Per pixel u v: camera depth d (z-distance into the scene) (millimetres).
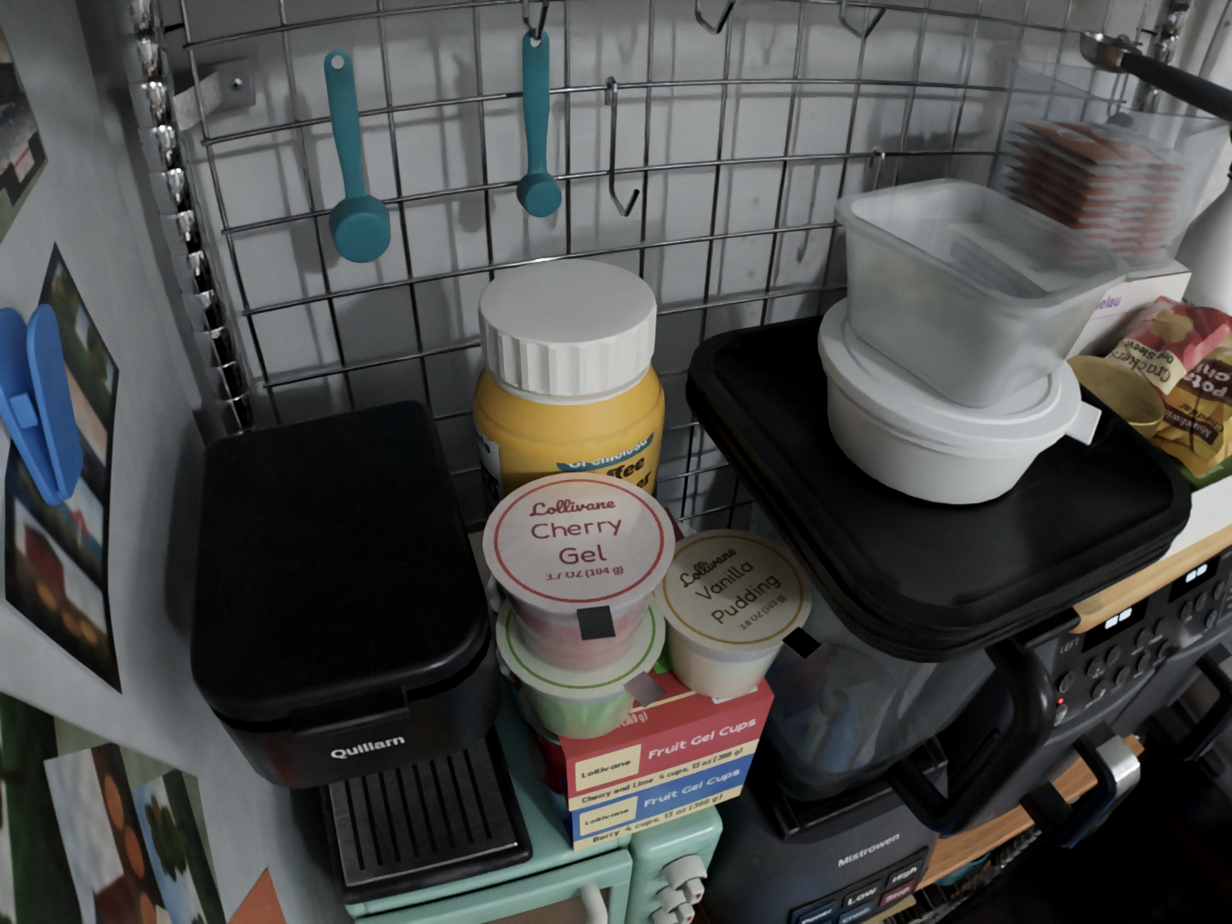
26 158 241
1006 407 288
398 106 397
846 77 538
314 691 255
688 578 360
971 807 356
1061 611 283
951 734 548
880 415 291
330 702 257
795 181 585
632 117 509
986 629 259
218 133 420
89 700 229
